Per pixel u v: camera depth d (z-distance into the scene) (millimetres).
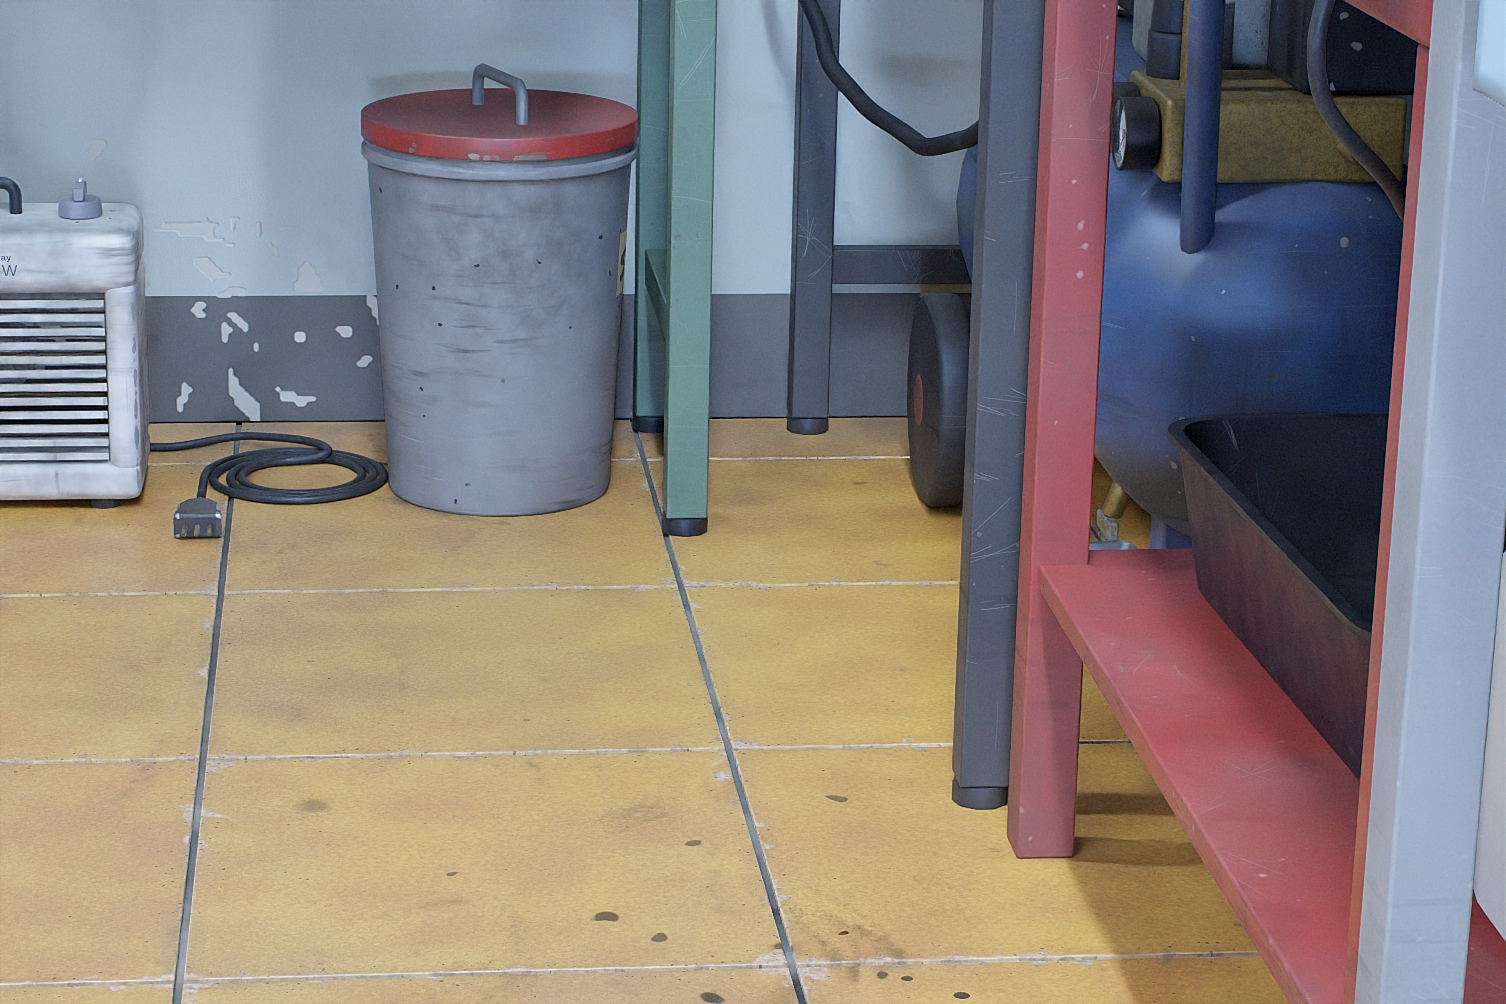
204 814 2124
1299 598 1754
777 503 2778
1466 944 1267
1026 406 2037
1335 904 1563
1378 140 2261
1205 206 2229
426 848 2081
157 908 1987
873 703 2339
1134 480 2330
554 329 2685
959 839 2113
